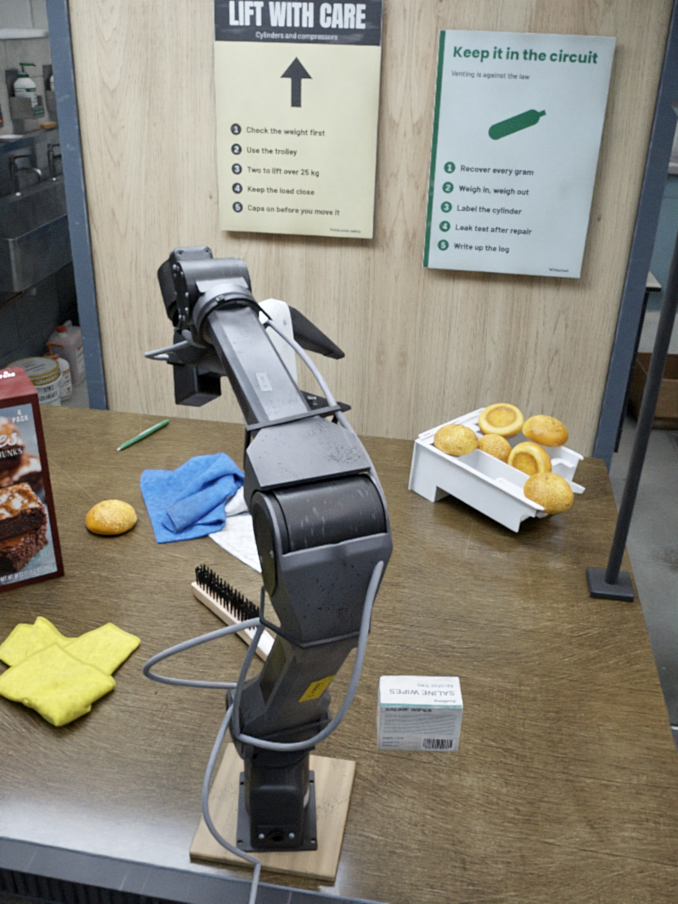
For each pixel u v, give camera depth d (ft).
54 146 12.707
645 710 3.221
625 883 2.557
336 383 5.879
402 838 2.688
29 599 3.725
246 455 1.896
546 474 4.127
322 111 4.996
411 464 4.953
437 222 5.204
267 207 5.302
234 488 4.388
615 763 2.984
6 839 2.652
